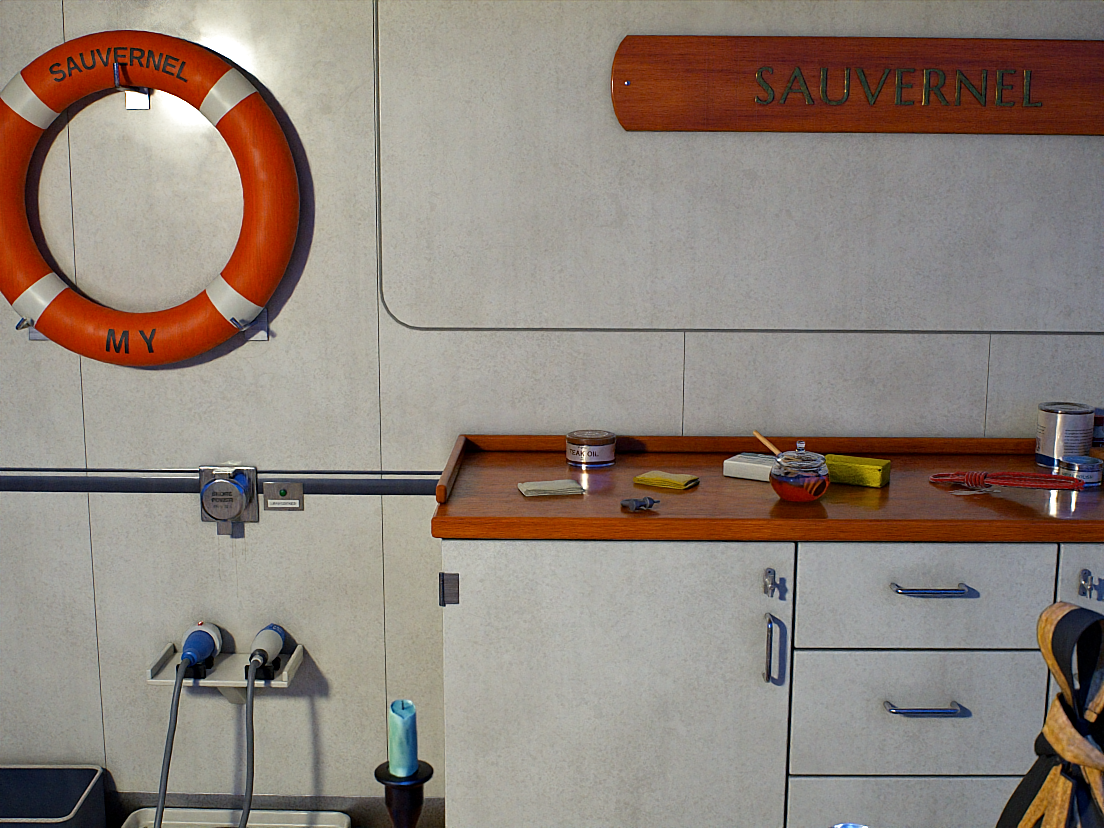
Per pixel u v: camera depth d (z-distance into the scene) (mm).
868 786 2511
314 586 3045
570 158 2863
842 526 2413
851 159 2853
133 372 2967
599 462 2812
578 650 2475
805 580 2444
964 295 2898
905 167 2853
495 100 2845
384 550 3027
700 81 2815
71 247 2922
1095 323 2903
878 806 2518
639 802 2525
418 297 2921
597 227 2888
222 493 2951
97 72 2755
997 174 2852
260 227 2801
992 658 2463
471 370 2953
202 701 3099
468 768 2519
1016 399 2941
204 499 2955
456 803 2532
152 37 2753
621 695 2488
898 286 2897
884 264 2890
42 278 2842
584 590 2455
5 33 2844
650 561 2443
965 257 2884
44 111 2781
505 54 2828
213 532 3028
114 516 3026
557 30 2818
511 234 2894
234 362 2959
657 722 2496
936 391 2942
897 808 2518
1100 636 1296
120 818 3153
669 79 2815
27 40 2846
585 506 2501
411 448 2986
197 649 2929
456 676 2488
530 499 2551
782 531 2416
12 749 3130
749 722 2493
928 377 2937
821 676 2475
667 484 2645
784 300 2907
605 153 2860
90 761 3131
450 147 2864
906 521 2411
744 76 2811
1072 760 1254
